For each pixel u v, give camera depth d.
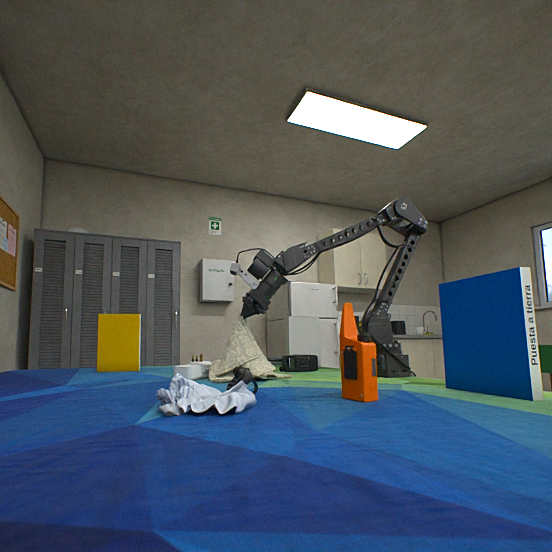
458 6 1.705
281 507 0.189
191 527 0.169
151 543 0.156
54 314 2.502
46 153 2.939
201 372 0.899
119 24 1.772
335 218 4.108
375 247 3.867
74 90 2.220
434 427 0.364
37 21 1.753
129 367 1.191
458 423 0.382
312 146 2.885
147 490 0.213
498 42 1.914
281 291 3.231
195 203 3.487
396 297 4.333
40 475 0.239
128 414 0.449
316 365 1.112
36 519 0.179
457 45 1.929
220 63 2.019
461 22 1.791
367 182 3.545
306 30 1.818
